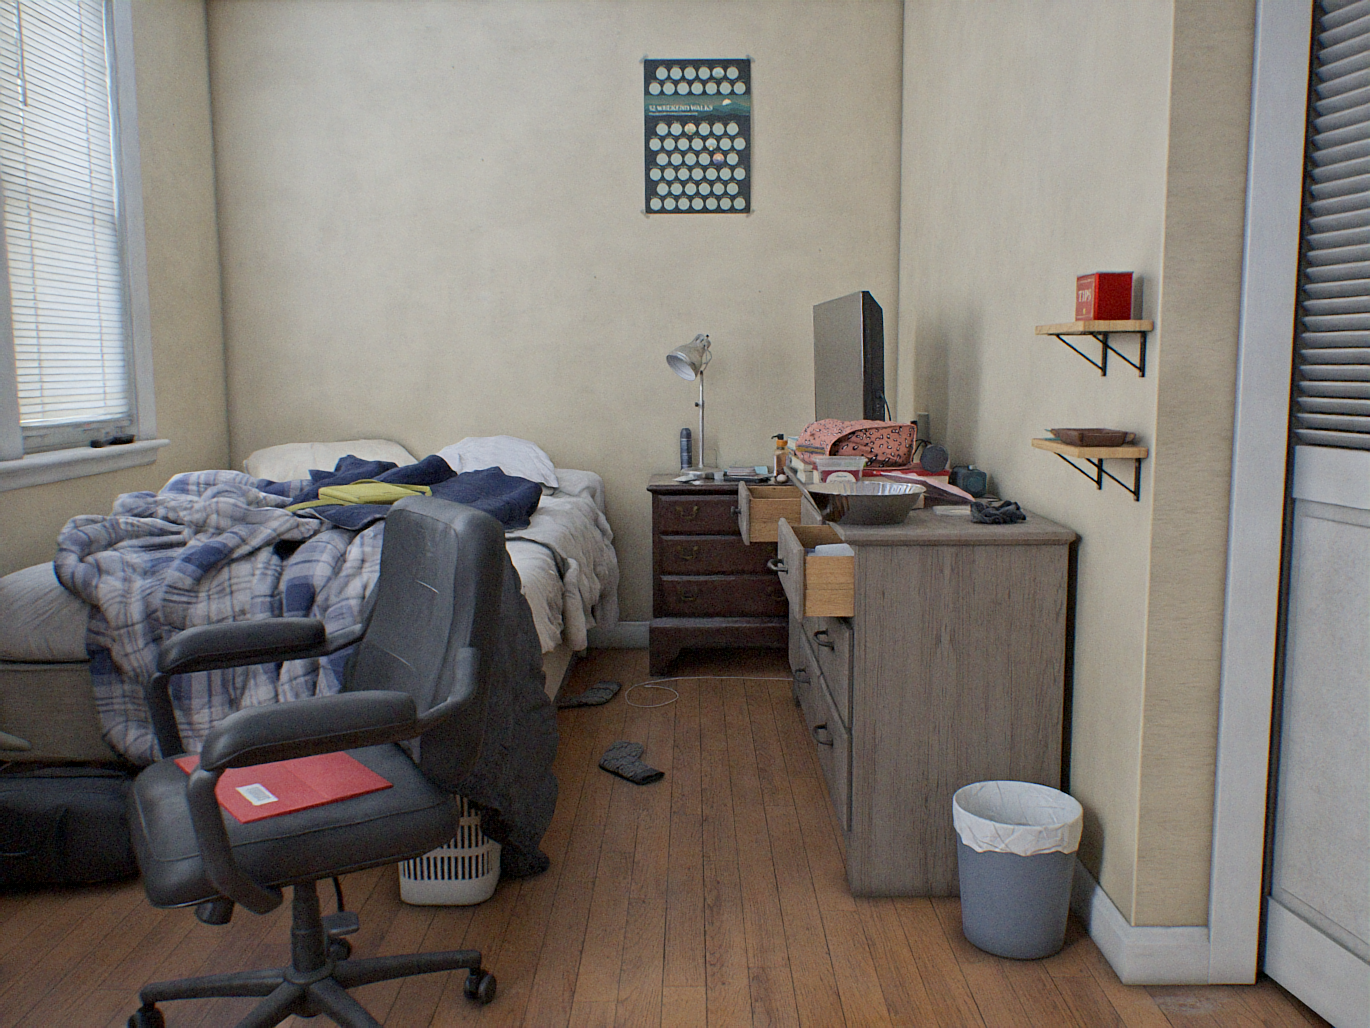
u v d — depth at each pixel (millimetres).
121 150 3857
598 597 4446
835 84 4584
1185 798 2188
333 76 4583
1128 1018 2103
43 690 2896
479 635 1836
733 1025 2087
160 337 4142
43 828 2595
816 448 3155
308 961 1970
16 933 2438
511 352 4715
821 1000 2167
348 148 4617
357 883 2665
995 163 3191
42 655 2890
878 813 2561
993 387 3223
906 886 2582
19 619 2870
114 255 3859
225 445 4714
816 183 4632
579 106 4596
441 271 4675
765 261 4669
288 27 4560
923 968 2280
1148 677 2159
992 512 2591
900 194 4634
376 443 4689
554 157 4620
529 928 2449
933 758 2546
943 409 3864
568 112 4599
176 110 4279
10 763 3111
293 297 4689
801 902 2561
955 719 2535
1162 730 2172
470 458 4297
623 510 4794
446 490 3487
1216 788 2175
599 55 4572
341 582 2759
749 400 4738
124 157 3861
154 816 1824
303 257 4669
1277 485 2095
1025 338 2912
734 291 4684
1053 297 2685
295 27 4560
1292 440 2119
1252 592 2120
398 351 4715
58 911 2535
